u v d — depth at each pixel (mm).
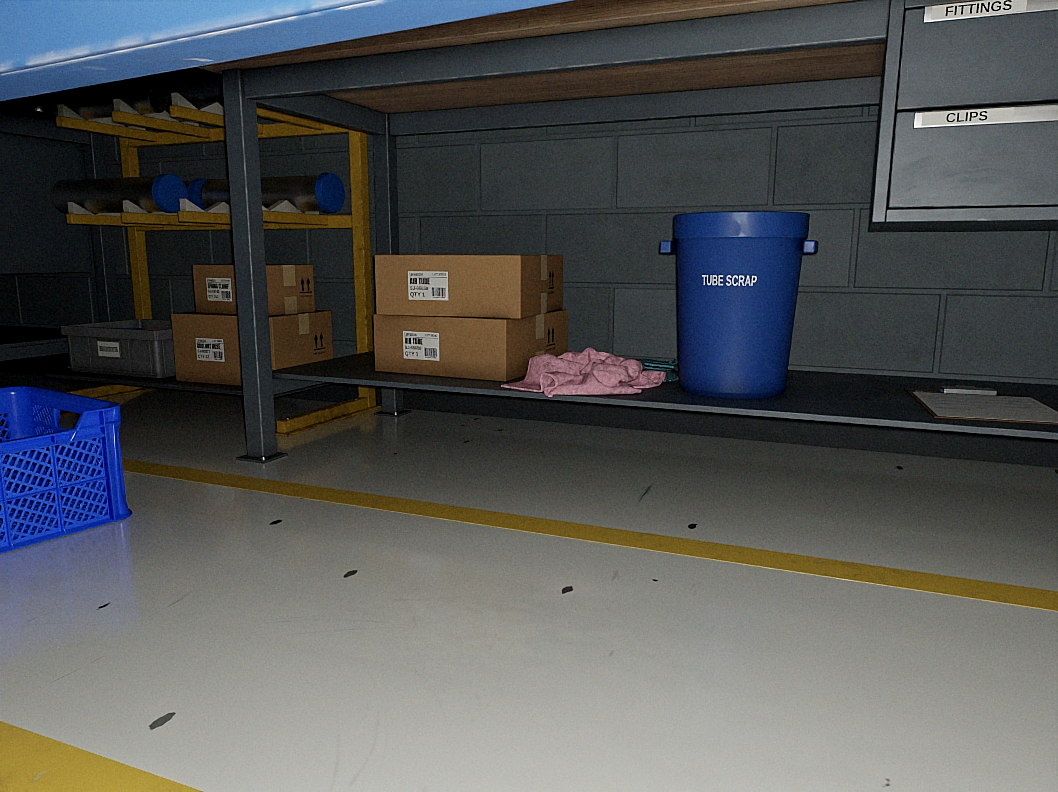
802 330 1971
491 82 1812
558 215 2168
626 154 2066
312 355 2321
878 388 1677
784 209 1942
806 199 1915
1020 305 1779
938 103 1196
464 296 1762
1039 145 1155
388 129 2217
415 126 2186
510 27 1395
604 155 2089
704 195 2007
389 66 1550
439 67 1509
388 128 2216
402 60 1536
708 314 1532
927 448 1906
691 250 1537
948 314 1838
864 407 1466
